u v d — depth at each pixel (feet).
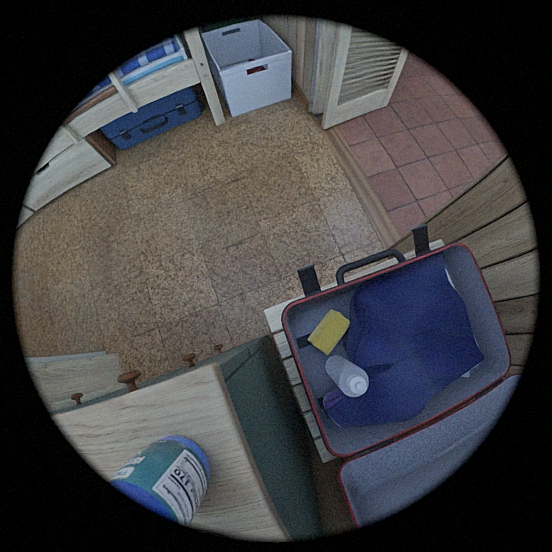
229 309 3.328
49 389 1.933
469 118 3.841
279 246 3.477
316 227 3.508
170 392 0.655
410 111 3.885
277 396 1.743
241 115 4.006
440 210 2.065
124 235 3.646
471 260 1.501
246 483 0.595
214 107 3.597
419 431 1.269
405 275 1.636
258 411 1.042
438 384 1.442
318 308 1.747
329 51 2.759
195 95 3.644
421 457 1.240
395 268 1.507
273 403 1.474
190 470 0.507
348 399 1.426
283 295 3.330
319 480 1.740
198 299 3.378
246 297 3.350
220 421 0.633
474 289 1.545
